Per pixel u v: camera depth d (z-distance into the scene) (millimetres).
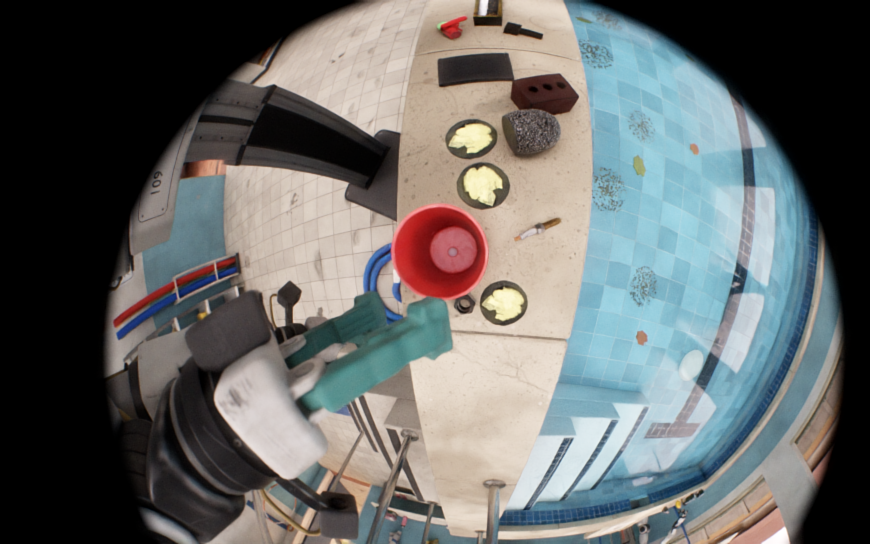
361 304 123
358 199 702
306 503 67
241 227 878
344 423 1954
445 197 242
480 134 185
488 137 187
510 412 433
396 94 507
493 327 339
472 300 301
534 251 272
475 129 180
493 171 216
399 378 1044
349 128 333
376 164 602
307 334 99
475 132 183
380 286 1171
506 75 111
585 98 119
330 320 109
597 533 1202
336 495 92
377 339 79
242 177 600
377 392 937
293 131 180
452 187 234
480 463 550
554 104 124
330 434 2152
